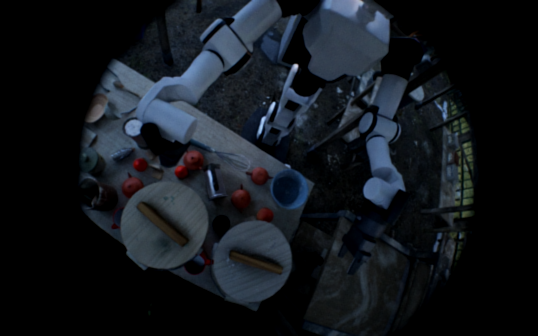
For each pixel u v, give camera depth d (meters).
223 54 0.431
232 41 0.420
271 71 2.040
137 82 0.805
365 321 0.854
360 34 0.463
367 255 0.480
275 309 0.848
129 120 0.632
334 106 2.237
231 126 1.722
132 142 0.744
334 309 0.817
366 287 0.902
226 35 0.407
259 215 0.805
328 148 2.048
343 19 0.440
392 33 3.489
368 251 0.494
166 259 0.493
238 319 1.027
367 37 0.466
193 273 0.640
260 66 2.006
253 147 0.932
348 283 0.873
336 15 0.434
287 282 1.356
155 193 0.524
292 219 0.911
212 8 1.999
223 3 2.079
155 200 0.520
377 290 0.920
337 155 2.068
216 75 0.439
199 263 0.726
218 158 0.859
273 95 1.968
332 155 2.043
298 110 0.998
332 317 0.804
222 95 1.766
